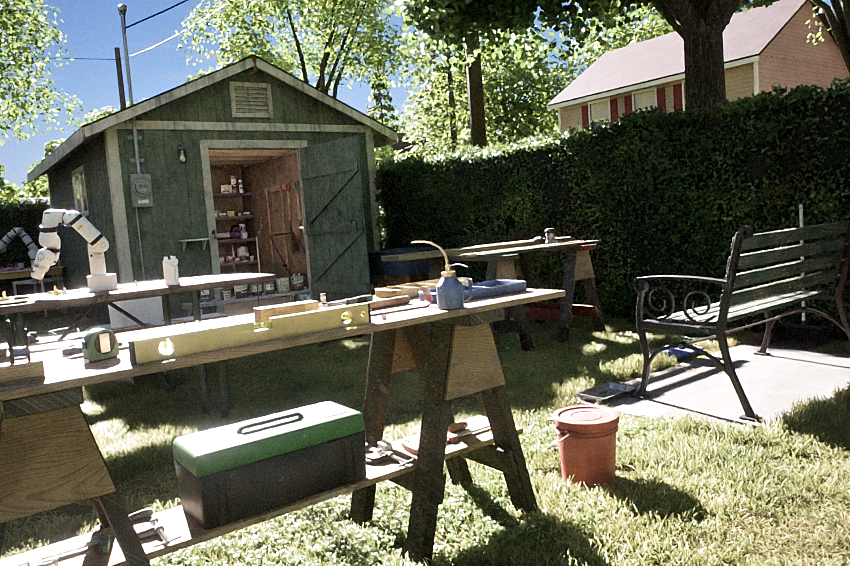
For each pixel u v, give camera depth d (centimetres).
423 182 800.6
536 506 225.9
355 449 195.6
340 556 207.7
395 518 224.9
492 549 200.8
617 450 271.6
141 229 714.0
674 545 199.6
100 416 389.8
